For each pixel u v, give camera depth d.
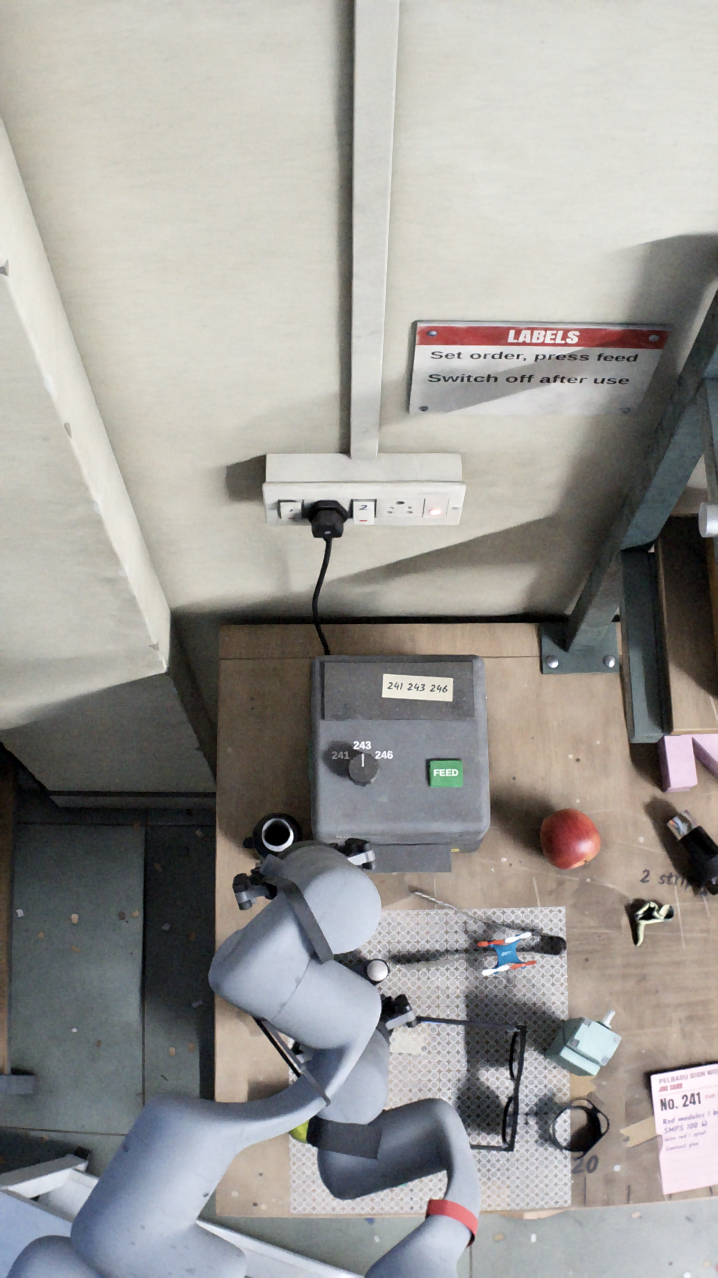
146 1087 2.235
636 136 0.815
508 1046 1.502
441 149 0.833
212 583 1.580
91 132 0.807
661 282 0.979
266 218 0.905
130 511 1.347
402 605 1.657
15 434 1.035
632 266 0.960
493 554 1.501
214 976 1.063
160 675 1.652
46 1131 2.206
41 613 1.433
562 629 1.663
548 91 0.776
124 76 0.757
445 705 1.469
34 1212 1.537
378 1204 1.441
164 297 0.999
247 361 1.094
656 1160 1.455
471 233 0.924
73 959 2.308
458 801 1.439
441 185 0.871
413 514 1.297
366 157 0.827
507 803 1.596
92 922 2.330
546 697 1.639
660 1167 1.452
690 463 1.145
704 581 1.303
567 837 1.512
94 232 0.914
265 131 0.814
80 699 1.754
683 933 1.544
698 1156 1.455
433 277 0.978
